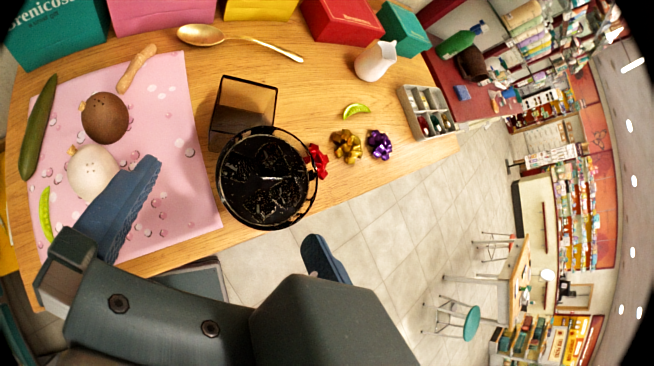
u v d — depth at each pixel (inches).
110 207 2.10
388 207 65.61
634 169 50.20
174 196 10.07
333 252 54.12
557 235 106.96
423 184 76.44
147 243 8.95
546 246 113.85
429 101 22.72
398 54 21.90
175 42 10.82
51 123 6.37
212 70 11.94
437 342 70.48
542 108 134.47
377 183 16.86
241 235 11.51
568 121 180.81
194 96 11.23
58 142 6.68
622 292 58.84
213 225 10.86
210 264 31.93
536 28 17.05
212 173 11.26
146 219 9.13
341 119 16.17
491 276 83.85
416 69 23.65
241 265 43.18
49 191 6.09
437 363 69.60
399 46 20.14
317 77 15.78
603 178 96.48
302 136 14.33
